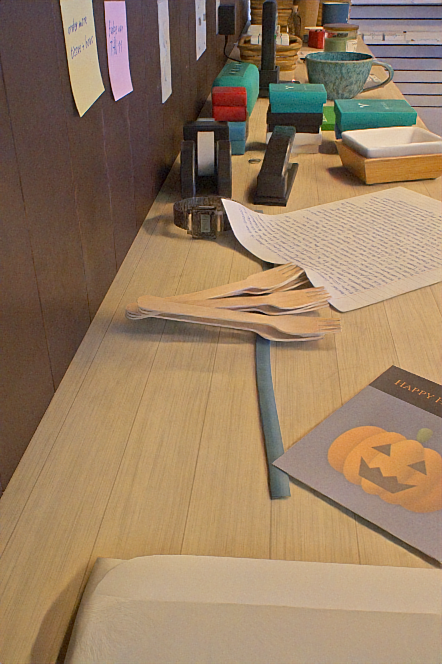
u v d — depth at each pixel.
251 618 0.286
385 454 0.392
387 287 0.585
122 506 0.361
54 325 0.442
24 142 0.377
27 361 0.396
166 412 0.433
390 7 4.119
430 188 0.820
